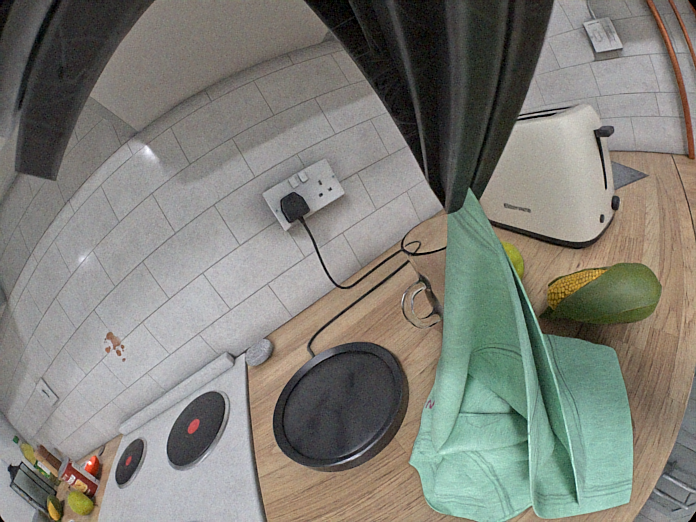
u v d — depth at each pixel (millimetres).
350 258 557
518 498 87
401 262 504
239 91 392
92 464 257
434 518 108
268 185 459
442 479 131
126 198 347
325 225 520
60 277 291
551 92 430
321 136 478
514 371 113
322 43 424
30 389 218
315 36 383
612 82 235
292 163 468
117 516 123
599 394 105
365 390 253
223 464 234
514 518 75
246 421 302
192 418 344
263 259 485
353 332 385
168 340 430
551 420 81
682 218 108
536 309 228
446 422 124
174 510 160
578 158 187
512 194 324
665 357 69
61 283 294
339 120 484
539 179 254
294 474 198
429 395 218
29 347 234
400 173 564
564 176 214
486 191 388
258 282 489
